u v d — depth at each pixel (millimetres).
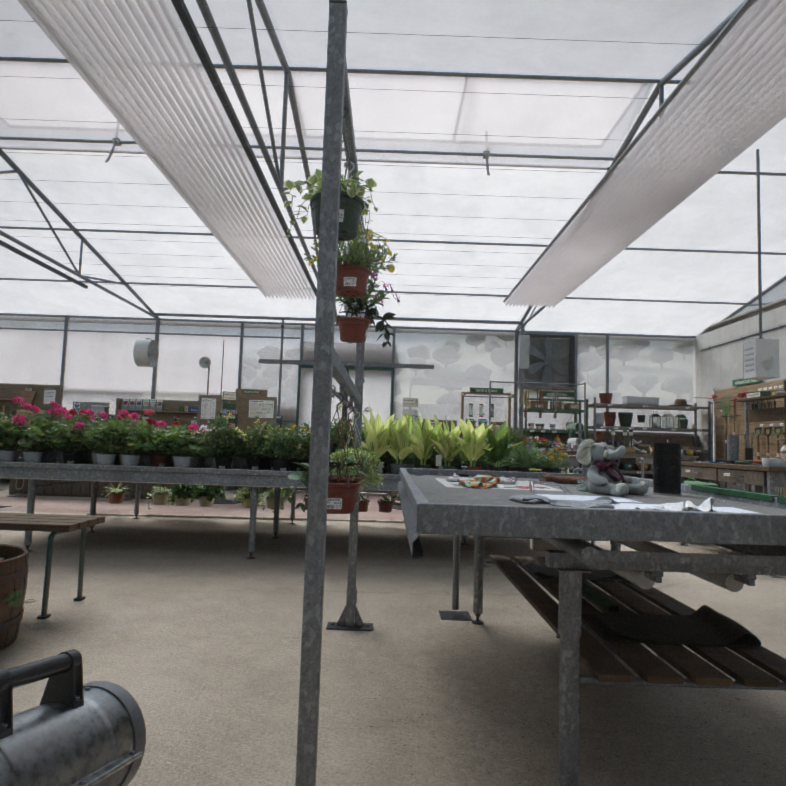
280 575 3780
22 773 968
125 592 3250
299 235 5954
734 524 1284
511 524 1281
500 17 4132
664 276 8434
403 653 2446
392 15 4166
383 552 4695
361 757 1627
